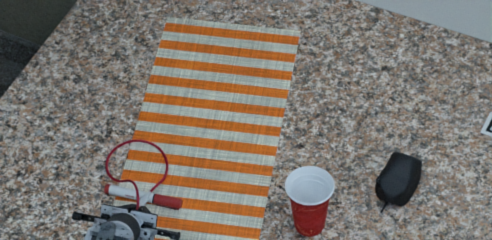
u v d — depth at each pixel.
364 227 2.363
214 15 2.700
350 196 2.406
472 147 2.471
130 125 2.522
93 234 2.131
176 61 2.620
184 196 2.412
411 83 2.574
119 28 2.682
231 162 2.459
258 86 2.575
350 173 2.439
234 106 2.544
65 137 2.506
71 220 2.385
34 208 2.404
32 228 2.376
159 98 2.561
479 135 2.489
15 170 2.459
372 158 2.460
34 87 2.587
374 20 2.682
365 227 2.363
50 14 3.498
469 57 2.613
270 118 2.523
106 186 2.408
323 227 2.351
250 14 2.699
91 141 2.499
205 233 2.360
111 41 2.660
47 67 2.619
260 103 2.547
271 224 2.371
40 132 2.515
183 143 2.489
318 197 2.349
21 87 2.588
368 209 2.387
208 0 2.727
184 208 2.395
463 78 2.579
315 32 2.664
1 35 3.646
